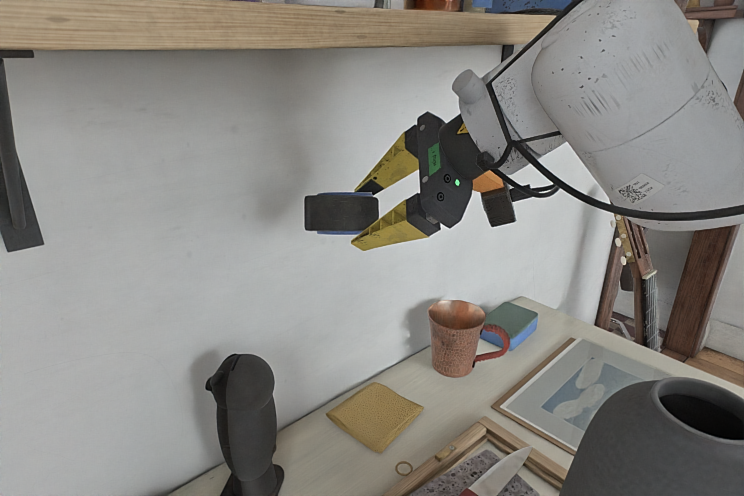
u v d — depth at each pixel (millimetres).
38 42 198
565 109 257
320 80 521
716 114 248
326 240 594
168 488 552
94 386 460
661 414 311
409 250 705
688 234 2273
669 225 280
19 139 367
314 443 612
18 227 373
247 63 463
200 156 460
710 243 2064
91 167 403
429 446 608
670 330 2279
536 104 328
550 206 948
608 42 228
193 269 490
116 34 215
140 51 401
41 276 404
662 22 228
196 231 480
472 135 354
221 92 455
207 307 514
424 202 374
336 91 538
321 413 659
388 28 310
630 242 981
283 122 507
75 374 446
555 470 559
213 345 533
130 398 488
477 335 703
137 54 400
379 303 697
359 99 563
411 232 403
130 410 492
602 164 273
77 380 449
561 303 1126
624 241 985
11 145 290
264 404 482
